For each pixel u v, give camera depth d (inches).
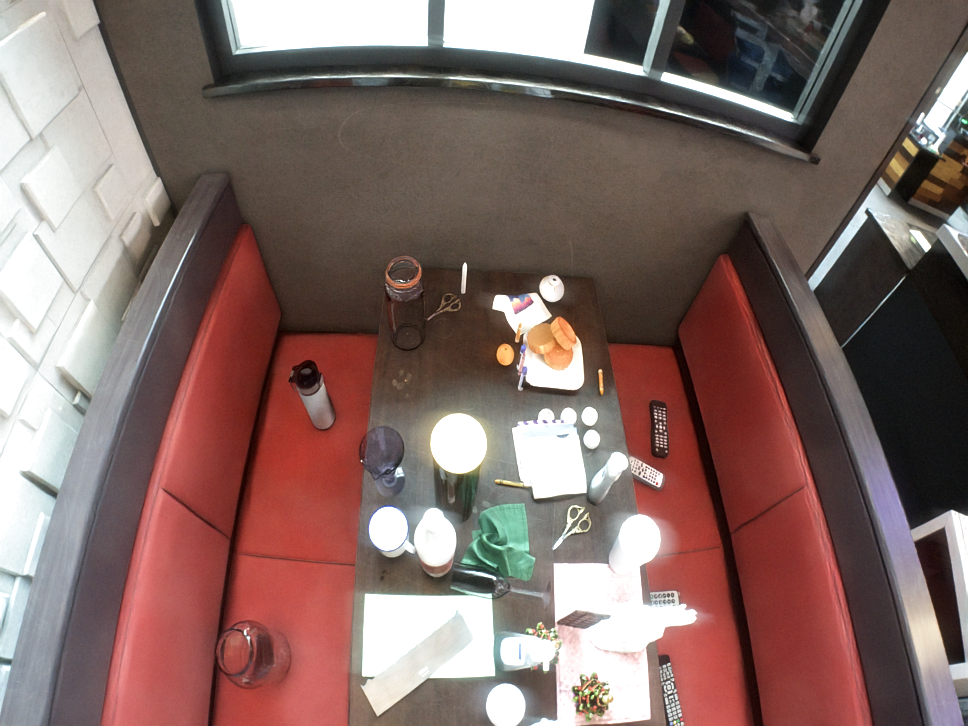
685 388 62.32
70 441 27.09
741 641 44.60
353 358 58.07
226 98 33.76
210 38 30.19
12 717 13.86
